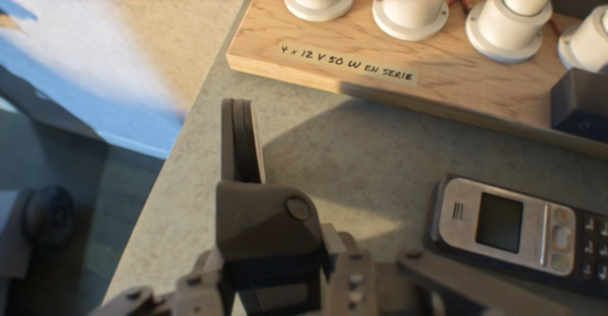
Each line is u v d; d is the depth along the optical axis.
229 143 0.174
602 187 0.229
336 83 0.247
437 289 0.099
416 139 0.249
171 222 0.232
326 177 0.241
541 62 0.244
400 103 0.247
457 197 0.207
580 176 0.233
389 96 0.243
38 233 0.888
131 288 0.110
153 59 0.584
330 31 0.261
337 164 0.244
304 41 0.258
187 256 0.223
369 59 0.249
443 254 0.205
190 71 0.586
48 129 1.192
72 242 1.030
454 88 0.237
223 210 0.135
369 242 0.222
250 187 0.146
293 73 0.252
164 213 0.235
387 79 0.241
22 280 0.985
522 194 0.207
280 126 0.258
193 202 0.237
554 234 0.195
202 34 0.483
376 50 0.252
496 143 0.246
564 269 0.186
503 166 0.239
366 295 0.087
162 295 0.117
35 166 1.137
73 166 1.131
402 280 0.113
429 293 0.114
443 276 0.101
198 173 0.245
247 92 0.270
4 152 1.163
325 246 0.138
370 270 0.110
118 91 0.755
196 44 0.509
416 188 0.235
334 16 0.262
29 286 0.978
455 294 0.093
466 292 0.091
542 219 0.199
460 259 0.204
